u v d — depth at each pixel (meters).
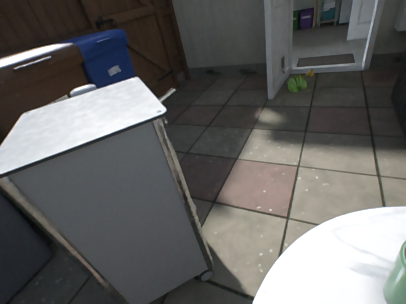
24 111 1.079
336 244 0.380
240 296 0.995
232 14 2.881
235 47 3.115
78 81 1.295
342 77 2.600
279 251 1.122
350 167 1.476
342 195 1.314
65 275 1.249
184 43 3.386
